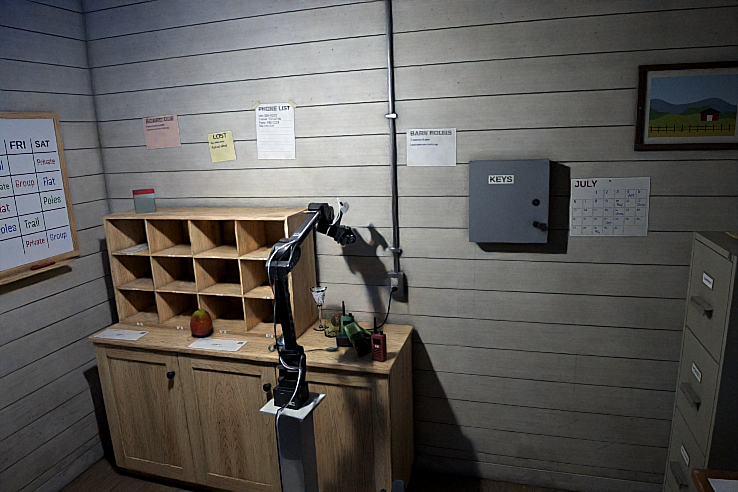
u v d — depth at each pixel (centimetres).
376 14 211.2
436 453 249.6
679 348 205.3
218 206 254.6
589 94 194.4
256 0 225.1
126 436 247.0
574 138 199.6
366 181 229.0
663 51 183.6
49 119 235.8
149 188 264.7
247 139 241.6
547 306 217.6
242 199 249.7
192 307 269.0
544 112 200.6
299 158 236.0
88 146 260.8
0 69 212.2
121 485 249.2
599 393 219.2
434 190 220.8
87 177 260.8
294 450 178.1
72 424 254.1
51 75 237.2
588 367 218.3
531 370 226.1
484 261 221.2
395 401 207.7
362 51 216.4
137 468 248.8
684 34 180.3
